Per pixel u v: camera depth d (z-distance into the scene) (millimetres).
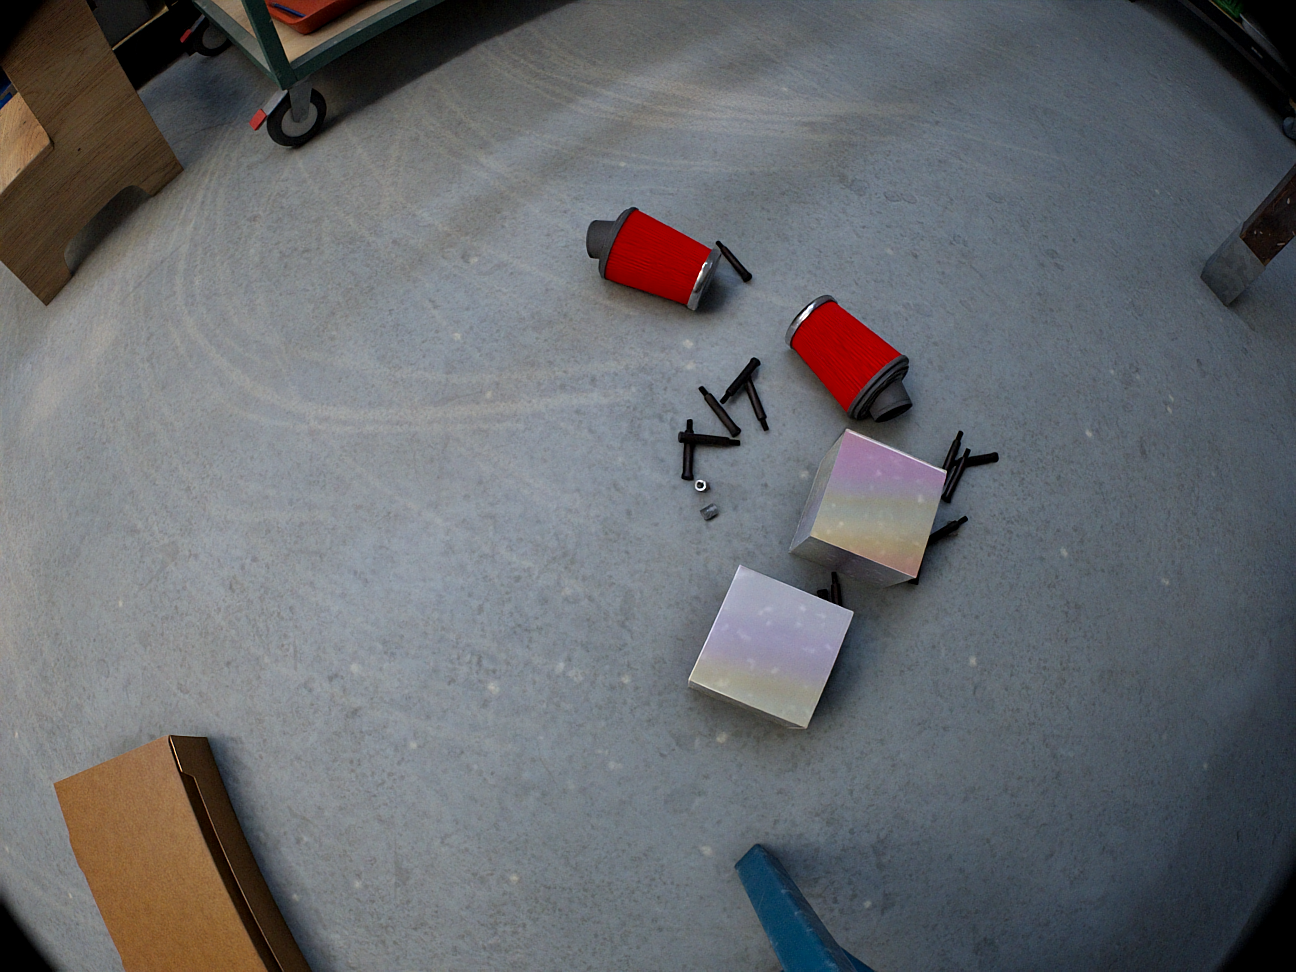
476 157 852
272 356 744
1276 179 996
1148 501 698
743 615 549
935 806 586
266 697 611
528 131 869
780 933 393
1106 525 687
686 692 627
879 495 582
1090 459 715
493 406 723
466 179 837
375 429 713
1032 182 874
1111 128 956
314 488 689
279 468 696
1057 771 592
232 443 705
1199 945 487
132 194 861
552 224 809
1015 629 647
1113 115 974
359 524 677
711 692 563
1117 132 953
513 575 663
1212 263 800
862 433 719
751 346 752
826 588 662
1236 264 752
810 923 381
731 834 580
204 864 479
